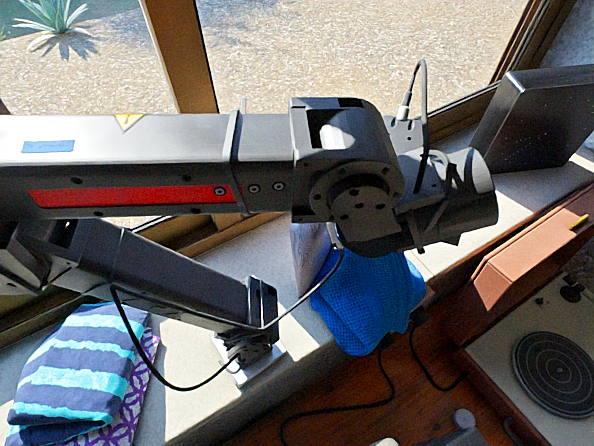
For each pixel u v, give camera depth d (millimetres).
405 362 809
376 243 272
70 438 434
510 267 556
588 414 663
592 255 872
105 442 433
